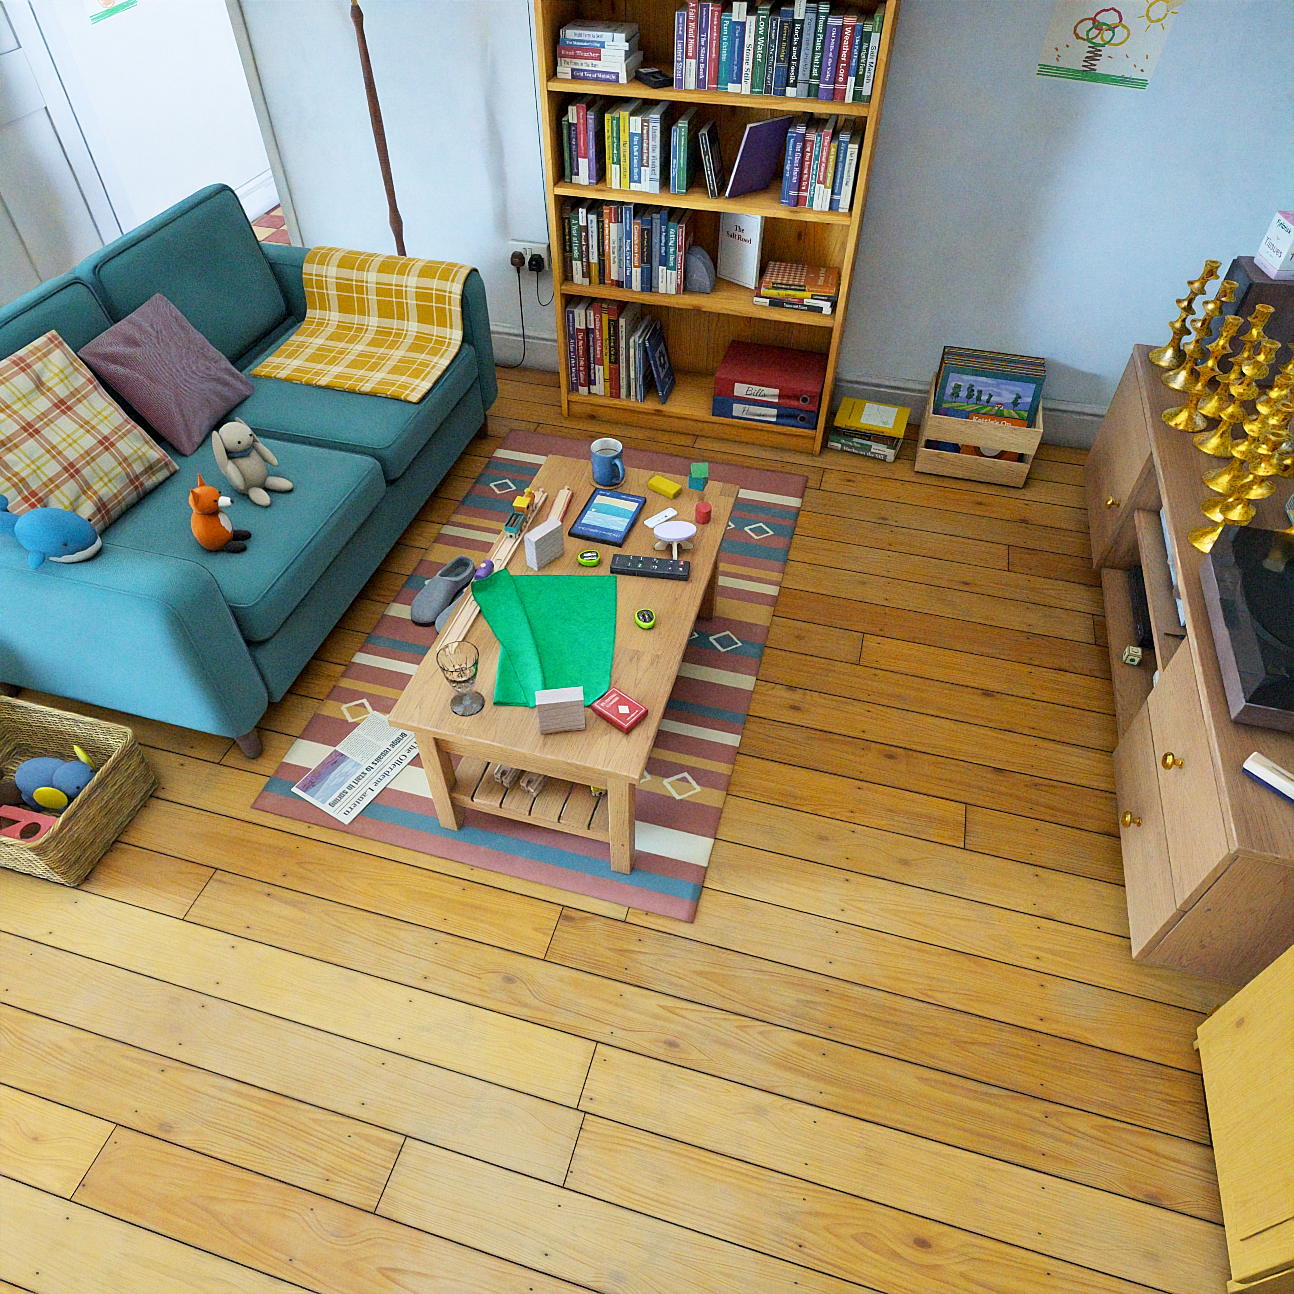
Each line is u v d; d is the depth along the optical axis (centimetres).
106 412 217.3
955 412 300.2
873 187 279.3
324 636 235.0
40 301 216.3
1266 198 253.5
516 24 275.0
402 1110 167.9
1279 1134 139.1
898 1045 175.9
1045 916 194.6
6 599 192.3
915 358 313.5
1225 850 145.8
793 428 310.5
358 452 246.2
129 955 189.0
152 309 241.0
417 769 221.5
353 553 240.9
